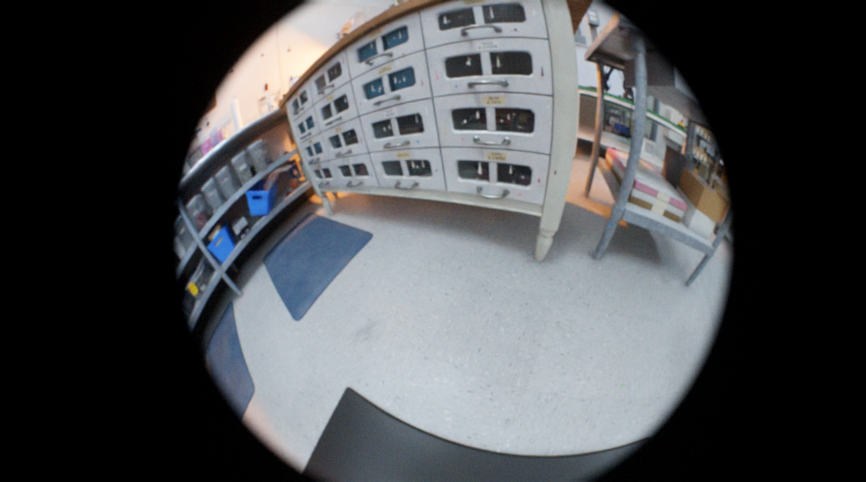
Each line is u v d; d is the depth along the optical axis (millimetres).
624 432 134
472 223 899
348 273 746
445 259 751
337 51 330
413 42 303
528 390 362
